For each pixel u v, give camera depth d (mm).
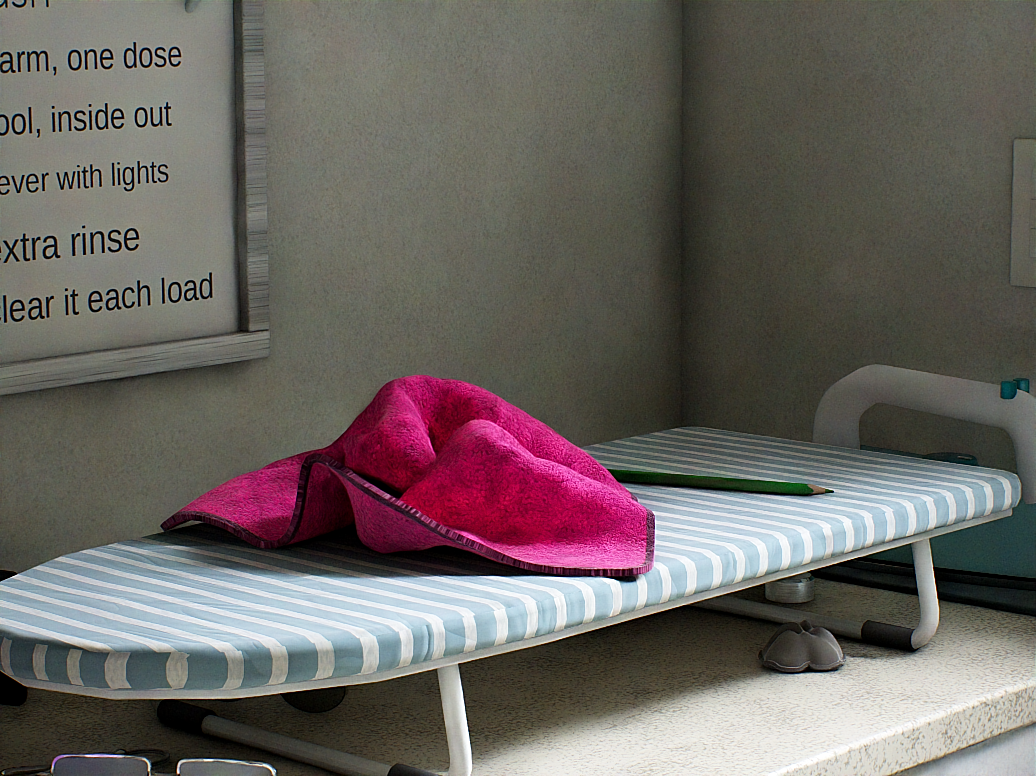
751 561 1565
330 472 1567
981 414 1925
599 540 1526
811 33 2167
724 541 1571
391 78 2018
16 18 1750
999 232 2066
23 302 1778
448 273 2085
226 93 1888
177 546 1568
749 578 1569
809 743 1548
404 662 1377
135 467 1876
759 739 1557
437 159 2063
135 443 1873
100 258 1821
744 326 2252
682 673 1703
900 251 2132
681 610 1871
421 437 1622
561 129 2163
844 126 2156
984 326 2086
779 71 2195
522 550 1522
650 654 1751
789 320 2218
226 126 1891
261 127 1901
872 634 1769
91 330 1822
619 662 1731
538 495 1534
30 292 1782
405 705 1633
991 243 2072
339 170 1988
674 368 2300
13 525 1804
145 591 1454
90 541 1853
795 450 1868
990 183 2066
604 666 1722
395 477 1611
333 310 1999
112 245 1828
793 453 1856
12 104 1755
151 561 1528
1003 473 1777
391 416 1626
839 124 2159
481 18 2082
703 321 2283
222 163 1892
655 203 2259
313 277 1981
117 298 1836
